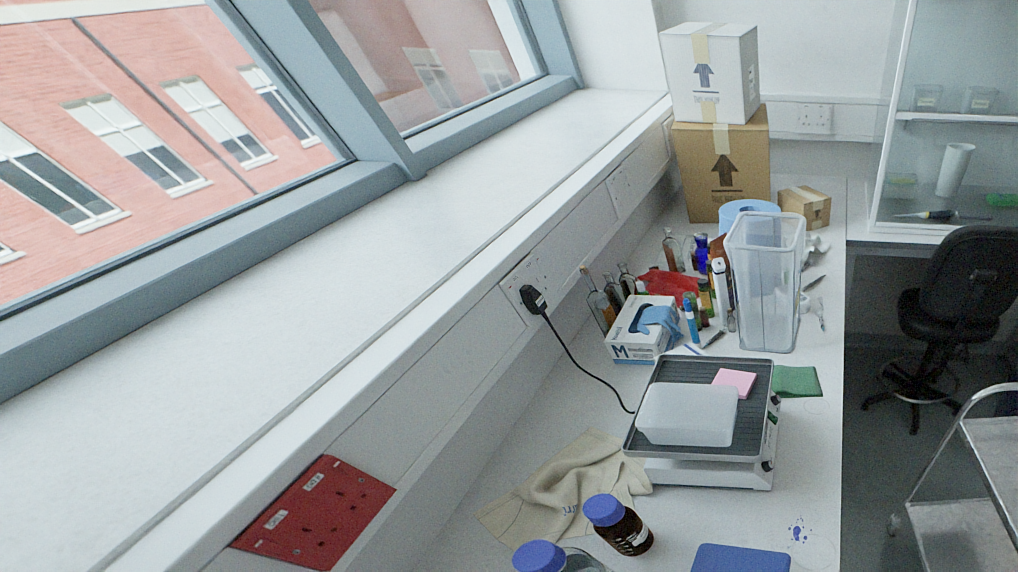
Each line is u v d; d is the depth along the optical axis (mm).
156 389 464
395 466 525
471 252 673
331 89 727
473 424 703
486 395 726
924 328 1553
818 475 736
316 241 687
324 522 445
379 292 595
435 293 605
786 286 1075
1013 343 2299
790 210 1327
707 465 655
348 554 478
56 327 474
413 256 662
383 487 504
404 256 661
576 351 942
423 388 554
